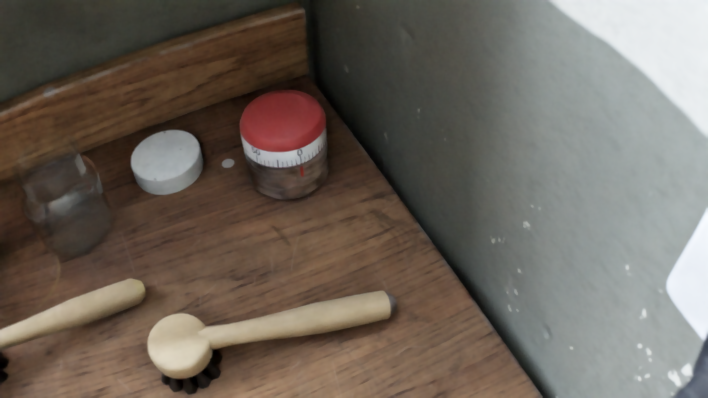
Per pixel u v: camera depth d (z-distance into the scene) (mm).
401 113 432
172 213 448
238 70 517
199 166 471
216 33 484
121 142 503
